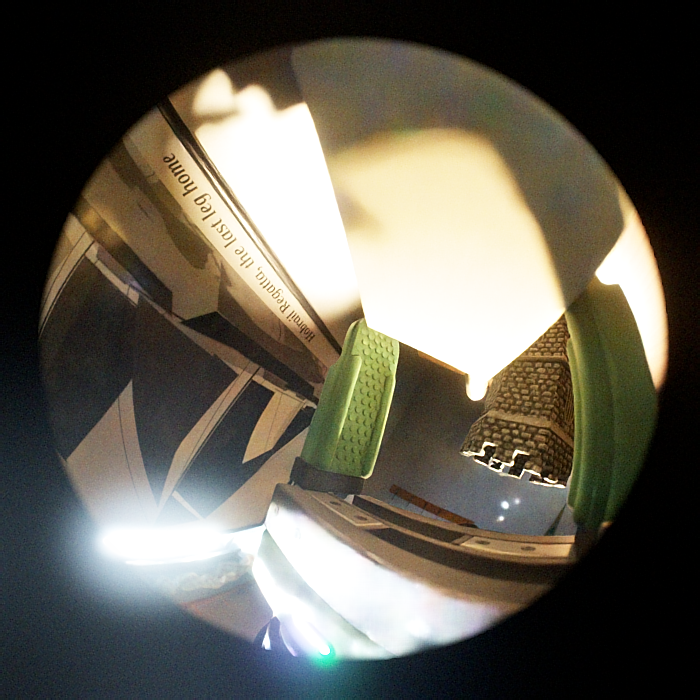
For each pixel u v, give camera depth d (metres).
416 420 1.509
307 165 0.244
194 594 0.268
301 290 0.352
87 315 0.091
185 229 0.157
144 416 0.172
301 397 0.442
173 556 0.393
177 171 0.113
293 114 0.171
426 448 1.389
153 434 0.186
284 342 0.349
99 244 0.080
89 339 0.098
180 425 0.223
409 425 1.507
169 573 0.276
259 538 0.744
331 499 0.066
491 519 0.963
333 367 0.097
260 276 0.265
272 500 0.063
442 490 1.203
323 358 0.457
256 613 0.380
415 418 1.518
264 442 0.388
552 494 0.846
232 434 0.312
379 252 0.053
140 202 0.099
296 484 0.075
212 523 0.305
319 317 0.389
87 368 0.099
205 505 0.283
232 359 0.274
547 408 0.079
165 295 0.167
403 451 1.428
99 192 0.052
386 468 1.402
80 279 0.073
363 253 0.057
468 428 1.356
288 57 0.082
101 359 0.114
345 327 0.504
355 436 0.085
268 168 0.203
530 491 0.947
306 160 0.237
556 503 0.789
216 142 0.130
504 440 0.089
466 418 1.394
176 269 0.168
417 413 1.531
